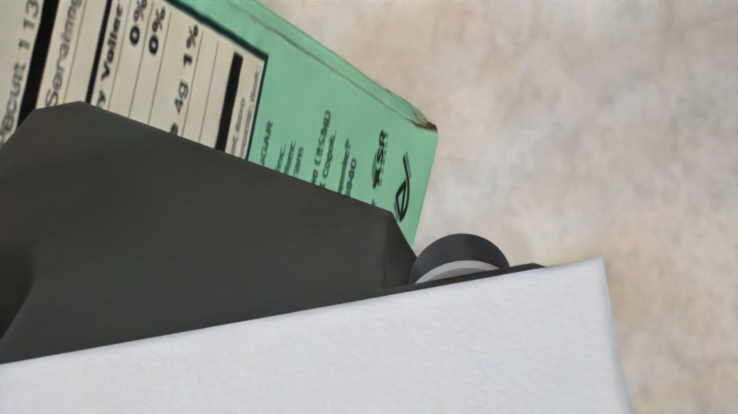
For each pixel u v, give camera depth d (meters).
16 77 0.160
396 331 0.083
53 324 0.096
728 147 0.330
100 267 0.104
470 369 0.080
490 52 0.333
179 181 0.119
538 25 0.332
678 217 0.332
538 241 0.335
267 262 0.099
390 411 0.079
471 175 0.335
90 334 0.093
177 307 0.095
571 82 0.332
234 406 0.081
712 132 0.330
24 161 0.134
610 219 0.333
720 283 0.332
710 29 0.328
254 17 0.204
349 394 0.081
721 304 0.332
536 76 0.333
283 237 0.103
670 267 0.333
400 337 0.083
